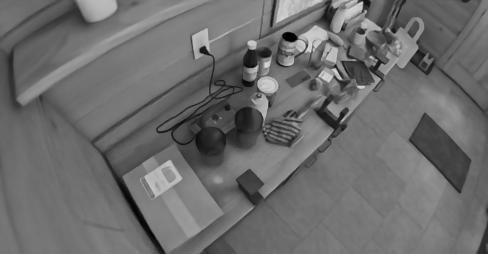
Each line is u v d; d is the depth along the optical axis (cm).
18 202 20.3
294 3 101.6
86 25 38.9
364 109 207.9
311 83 101.5
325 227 153.2
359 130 195.7
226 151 85.9
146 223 71.0
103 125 75.7
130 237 50.9
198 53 84.8
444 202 158.5
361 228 151.7
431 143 188.6
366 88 104.5
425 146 186.8
